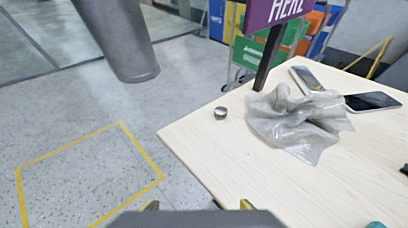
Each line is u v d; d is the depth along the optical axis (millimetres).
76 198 1098
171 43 2834
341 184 285
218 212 96
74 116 1628
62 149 1363
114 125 1544
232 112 408
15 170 1237
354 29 1800
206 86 1965
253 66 1345
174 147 338
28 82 2038
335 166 308
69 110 1687
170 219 88
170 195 1109
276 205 262
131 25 1530
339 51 2017
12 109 1701
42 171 1231
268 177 294
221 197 271
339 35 1925
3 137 1452
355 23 1766
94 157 1311
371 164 310
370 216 251
